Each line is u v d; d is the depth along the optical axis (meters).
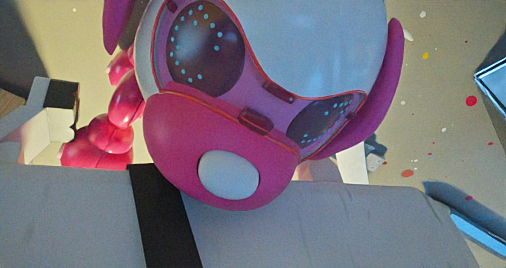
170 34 0.095
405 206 0.142
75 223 0.099
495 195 0.276
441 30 0.196
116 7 0.097
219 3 0.085
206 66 0.090
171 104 0.093
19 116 0.125
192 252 0.097
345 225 0.127
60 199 0.102
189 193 0.096
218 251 0.107
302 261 0.114
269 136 0.095
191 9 0.090
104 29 0.104
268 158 0.096
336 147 0.129
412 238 0.133
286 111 0.094
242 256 0.108
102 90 0.216
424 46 0.201
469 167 0.258
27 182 0.102
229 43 0.086
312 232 0.121
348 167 0.247
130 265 0.097
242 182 0.090
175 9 0.092
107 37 0.105
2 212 0.095
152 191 0.110
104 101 0.220
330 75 0.088
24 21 0.190
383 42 0.098
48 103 0.132
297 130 0.100
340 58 0.087
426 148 0.247
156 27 0.095
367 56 0.092
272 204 0.123
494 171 0.260
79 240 0.097
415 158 0.252
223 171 0.089
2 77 0.210
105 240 0.099
